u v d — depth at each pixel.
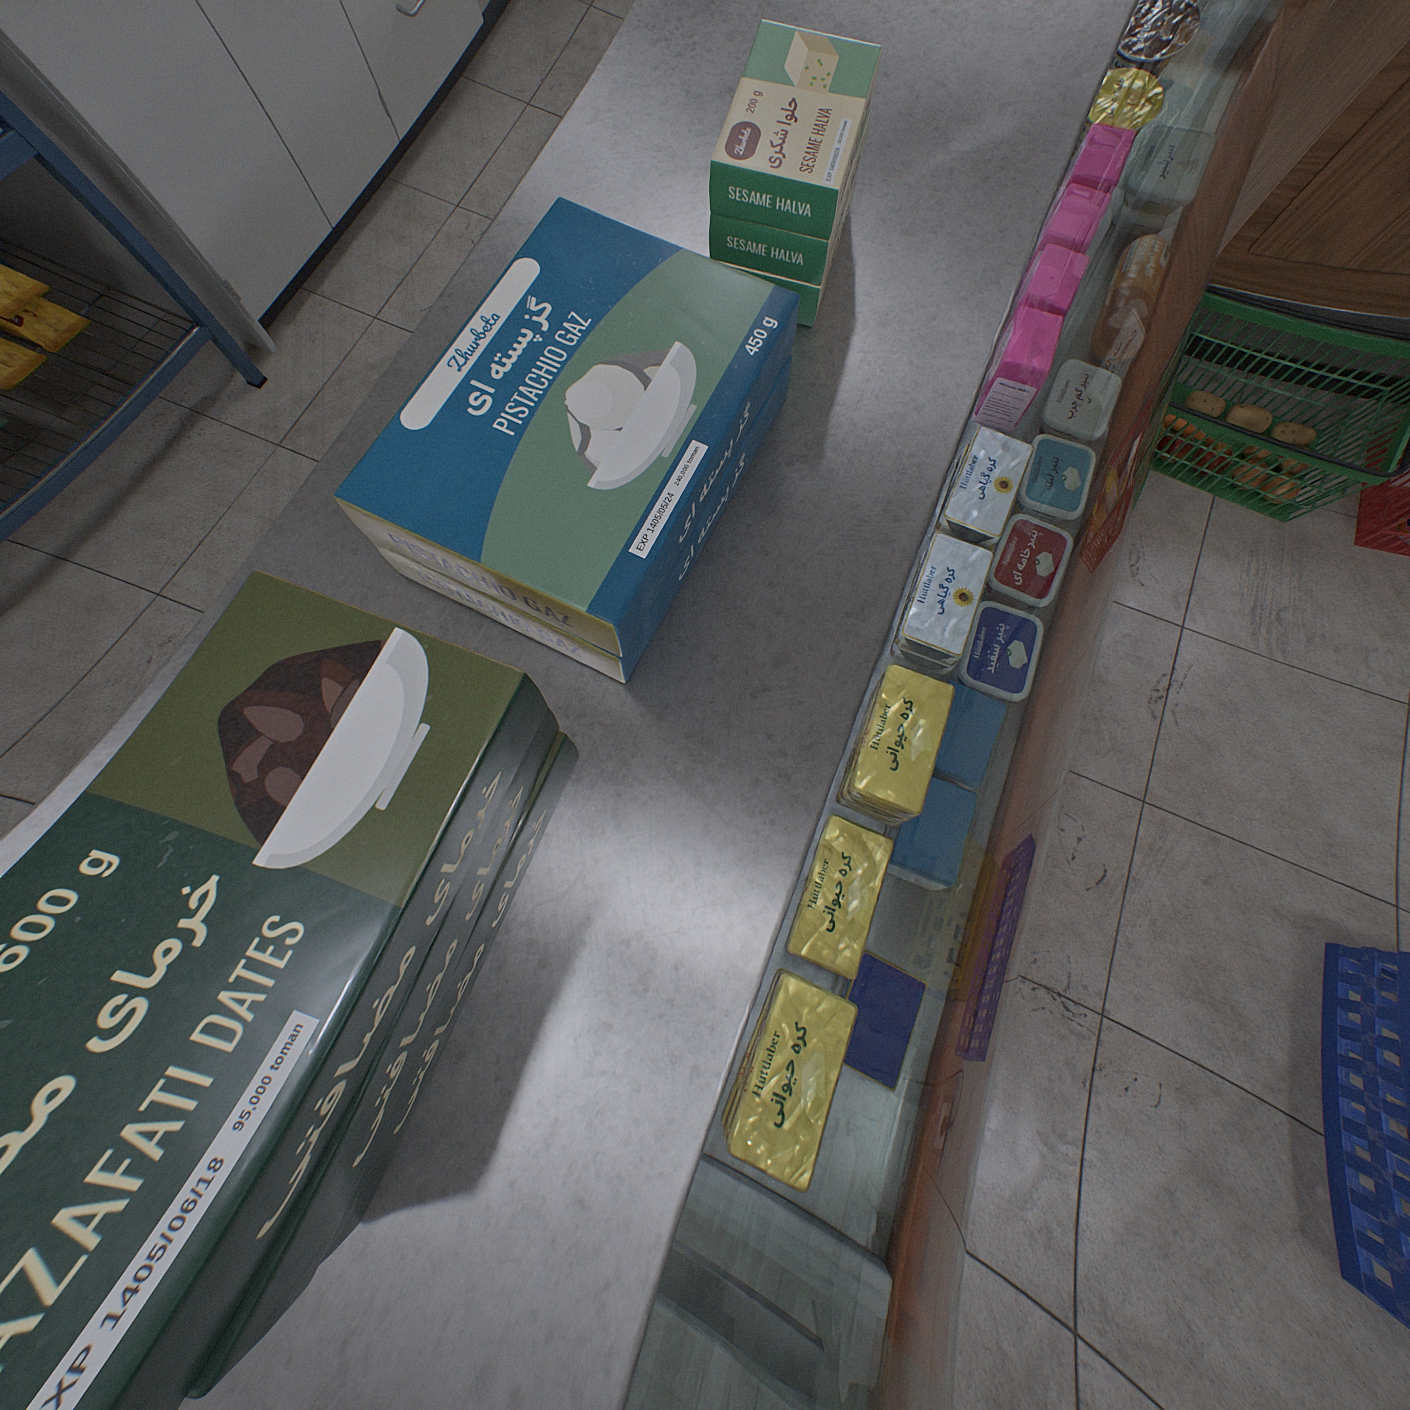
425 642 0.272
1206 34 1.382
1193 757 1.637
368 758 0.257
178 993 0.233
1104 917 1.519
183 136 1.593
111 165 1.548
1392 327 1.781
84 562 1.724
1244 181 1.837
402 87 2.012
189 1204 0.218
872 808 0.569
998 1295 1.323
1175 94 1.359
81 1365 0.211
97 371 1.897
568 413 0.369
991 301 0.509
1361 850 1.585
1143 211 1.225
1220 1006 1.475
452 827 0.255
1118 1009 1.464
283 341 1.949
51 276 1.976
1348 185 1.596
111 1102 0.225
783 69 0.438
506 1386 0.315
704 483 0.372
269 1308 0.259
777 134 0.421
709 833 0.383
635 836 0.381
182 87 1.577
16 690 1.624
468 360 0.378
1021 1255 1.340
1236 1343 1.335
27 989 0.234
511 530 0.346
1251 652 1.728
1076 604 0.995
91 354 1.909
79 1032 0.231
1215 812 1.598
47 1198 0.220
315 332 1.962
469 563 0.344
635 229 0.411
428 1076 0.338
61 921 0.240
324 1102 0.238
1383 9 1.653
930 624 0.613
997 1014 0.824
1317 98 1.689
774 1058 0.481
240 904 0.241
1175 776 1.622
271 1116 0.223
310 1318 0.321
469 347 0.381
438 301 0.496
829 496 0.454
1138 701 1.677
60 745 1.587
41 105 1.498
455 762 0.257
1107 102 0.816
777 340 0.392
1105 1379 1.309
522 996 0.355
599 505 0.352
